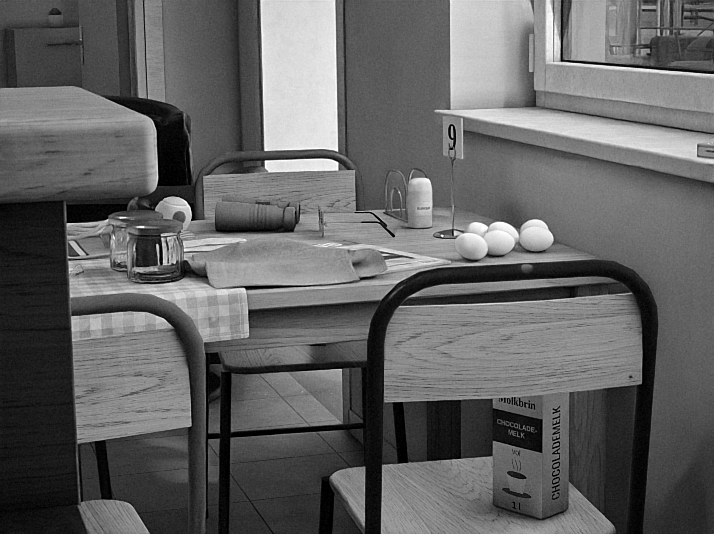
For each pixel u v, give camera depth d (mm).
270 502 3553
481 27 3200
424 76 3357
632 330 1925
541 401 2039
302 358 3033
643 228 2401
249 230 2756
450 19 3177
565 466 2091
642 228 2404
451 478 2258
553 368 1896
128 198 3800
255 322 2231
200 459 1799
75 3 8014
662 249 2345
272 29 4844
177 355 1760
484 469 2299
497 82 3231
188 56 5131
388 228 2766
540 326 1882
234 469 3809
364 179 3849
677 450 2341
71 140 716
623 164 2453
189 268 2321
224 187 3319
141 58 5086
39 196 718
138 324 2133
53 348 790
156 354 1747
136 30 5066
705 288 2225
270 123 4893
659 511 2412
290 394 4527
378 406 1875
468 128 3033
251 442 4040
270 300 2195
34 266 780
